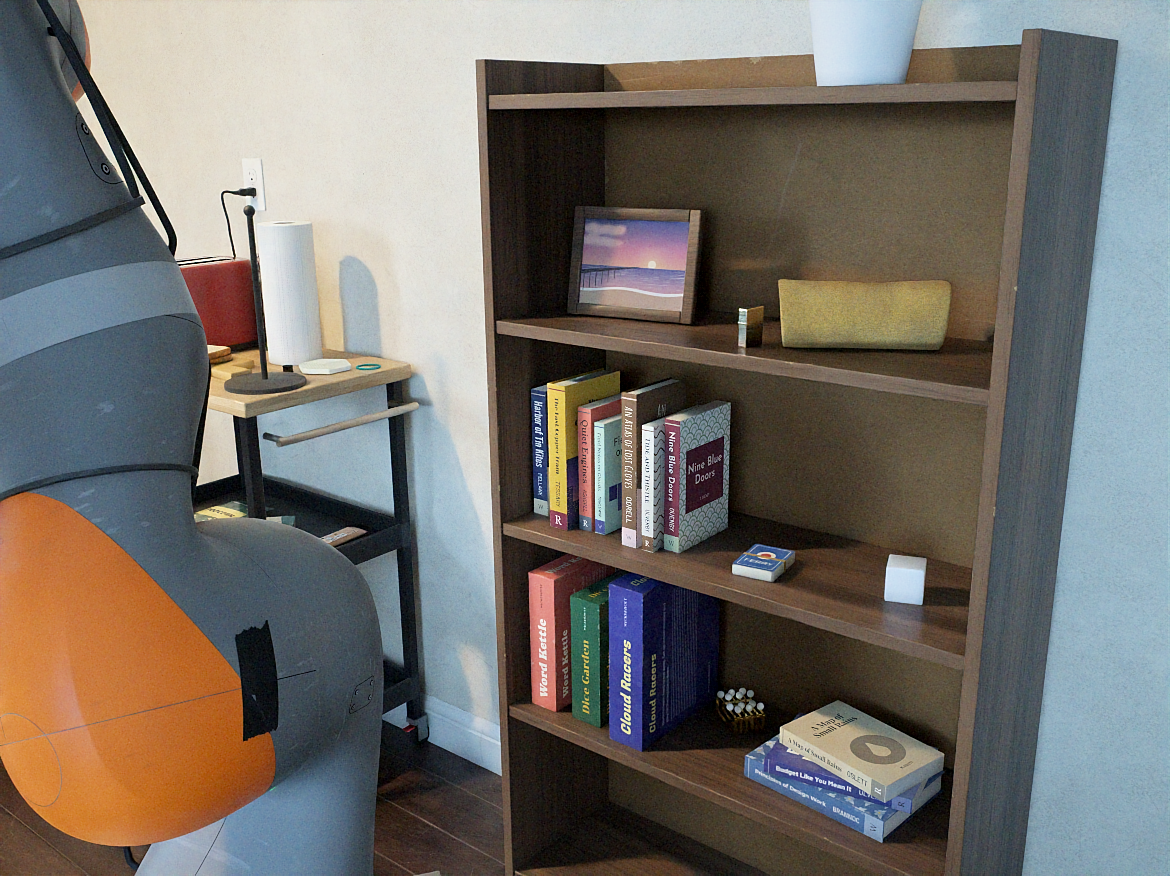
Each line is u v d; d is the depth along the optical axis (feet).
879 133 5.076
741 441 5.928
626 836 6.833
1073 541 5.014
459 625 7.869
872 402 5.399
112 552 1.960
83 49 2.318
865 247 5.243
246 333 7.932
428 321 7.363
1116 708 5.062
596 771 7.038
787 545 5.569
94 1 8.997
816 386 5.572
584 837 6.828
